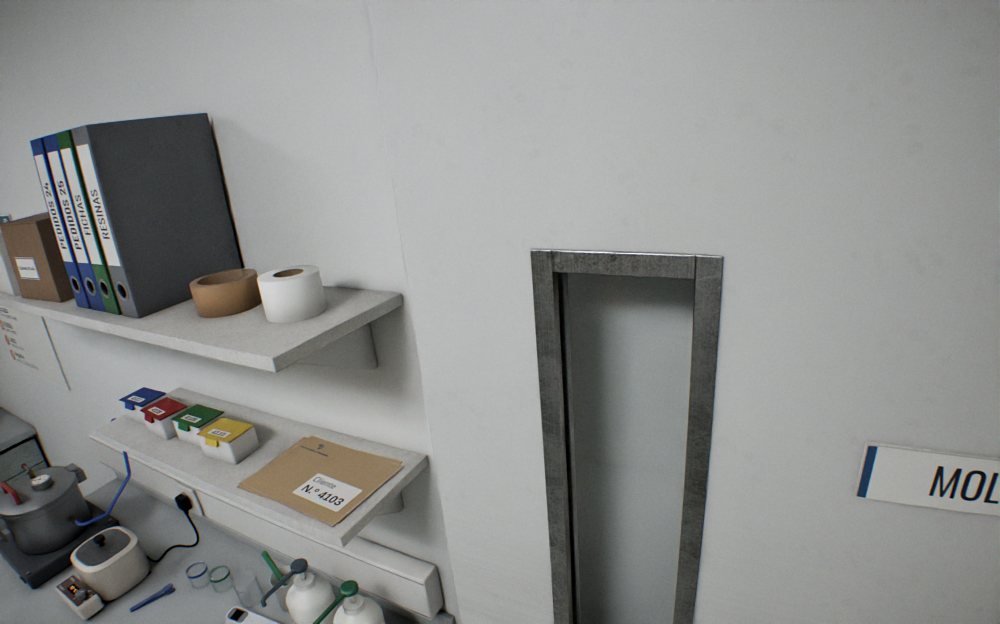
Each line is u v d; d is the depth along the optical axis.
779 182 0.440
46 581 1.240
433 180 0.577
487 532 0.739
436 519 0.992
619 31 0.449
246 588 1.237
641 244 0.508
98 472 1.808
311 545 1.142
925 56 0.363
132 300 0.798
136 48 0.922
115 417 1.537
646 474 0.749
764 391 0.508
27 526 1.238
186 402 1.181
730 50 0.419
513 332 0.604
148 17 0.880
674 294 0.640
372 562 1.056
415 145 0.570
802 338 0.476
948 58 0.357
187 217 0.867
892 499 0.486
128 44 0.929
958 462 0.448
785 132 0.424
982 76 0.350
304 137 0.811
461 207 0.574
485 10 0.489
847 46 0.384
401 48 0.537
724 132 0.444
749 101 0.427
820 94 0.404
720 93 0.434
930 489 0.467
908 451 0.465
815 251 0.447
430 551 1.037
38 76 1.123
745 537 0.573
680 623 0.652
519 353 0.610
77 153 0.735
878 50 0.376
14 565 1.230
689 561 0.612
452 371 0.661
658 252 0.504
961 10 0.341
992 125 0.359
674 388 0.684
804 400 0.495
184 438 1.017
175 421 1.009
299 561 1.019
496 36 0.494
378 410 0.956
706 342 0.512
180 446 1.008
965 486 0.452
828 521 0.526
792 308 0.471
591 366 0.727
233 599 1.205
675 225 0.488
